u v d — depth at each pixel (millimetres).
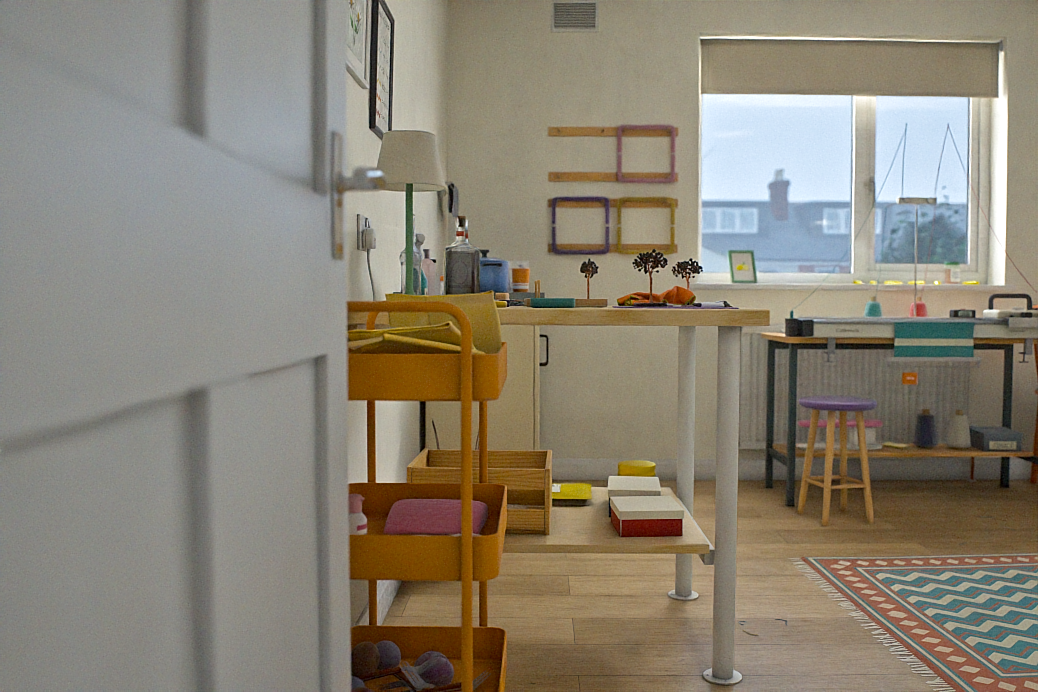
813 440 3620
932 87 4317
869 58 4316
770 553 3101
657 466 4350
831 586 2728
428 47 3533
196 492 665
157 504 601
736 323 1986
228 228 701
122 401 521
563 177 4293
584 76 4285
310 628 1010
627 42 4276
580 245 4306
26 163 418
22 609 438
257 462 820
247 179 746
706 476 4350
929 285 4282
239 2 720
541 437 4366
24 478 441
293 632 939
